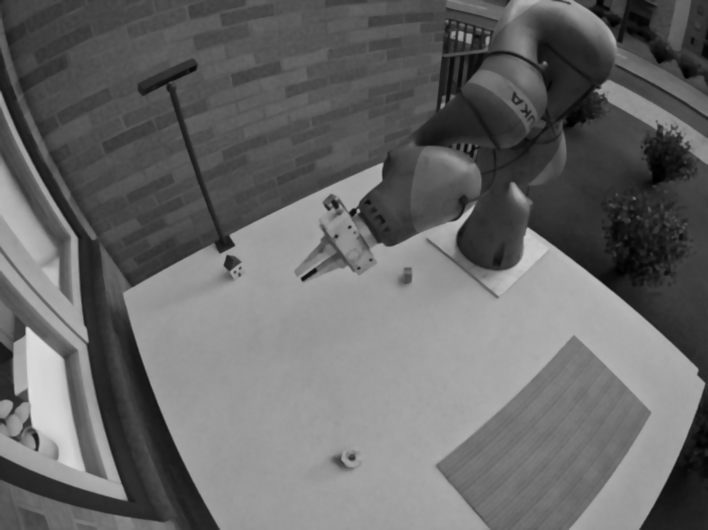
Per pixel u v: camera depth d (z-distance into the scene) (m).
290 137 1.661
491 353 0.884
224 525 0.590
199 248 1.721
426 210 0.534
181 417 0.761
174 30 1.009
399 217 0.534
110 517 0.402
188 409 0.778
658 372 0.787
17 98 0.693
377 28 1.523
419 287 1.040
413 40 1.694
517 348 0.889
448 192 0.524
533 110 0.484
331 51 1.475
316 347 0.910
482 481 0.657
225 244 1.154
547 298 0.998
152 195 1.377
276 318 0.971
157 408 1.031
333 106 1.693
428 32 1.710
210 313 0.979
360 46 1.544
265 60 1.321
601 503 0.574
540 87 0.474
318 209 1.285
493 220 0.981
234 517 0.606
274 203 1.862
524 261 1.091
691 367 0.778
